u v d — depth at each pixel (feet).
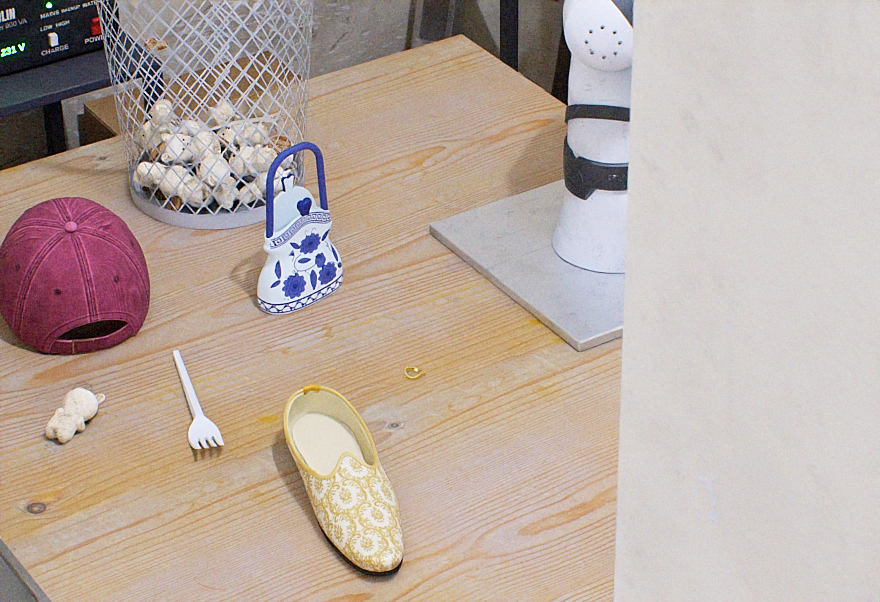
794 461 2.030
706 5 1.944
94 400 9.132
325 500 8.574
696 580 2.219
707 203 2.026
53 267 9.406
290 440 8.802
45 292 9.414
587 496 8.780
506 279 9.885
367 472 8.624
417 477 8.884
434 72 11.462
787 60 1.877
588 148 9.718
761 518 2.098
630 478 2.264
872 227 1.849
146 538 8.607
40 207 9.600
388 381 9.387
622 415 2.243
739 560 2.147
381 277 9.997
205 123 10.008
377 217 10.387
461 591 8.352
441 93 11.291
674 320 2.121
